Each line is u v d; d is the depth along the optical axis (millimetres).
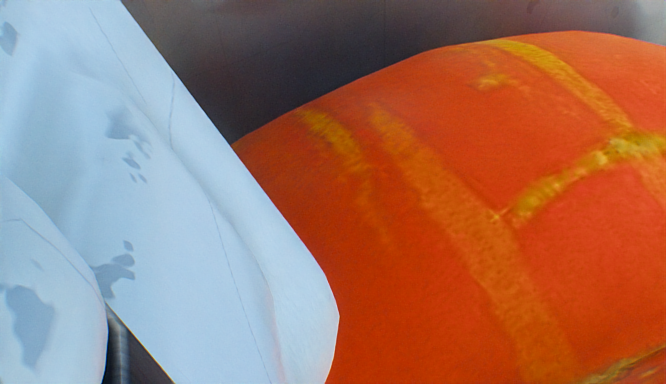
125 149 56
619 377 224
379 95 282
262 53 328
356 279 249
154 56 67
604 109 273
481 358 239
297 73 336
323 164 267
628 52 295
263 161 277
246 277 60
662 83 284
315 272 71
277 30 326
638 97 278
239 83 329
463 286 245
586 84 280
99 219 51
